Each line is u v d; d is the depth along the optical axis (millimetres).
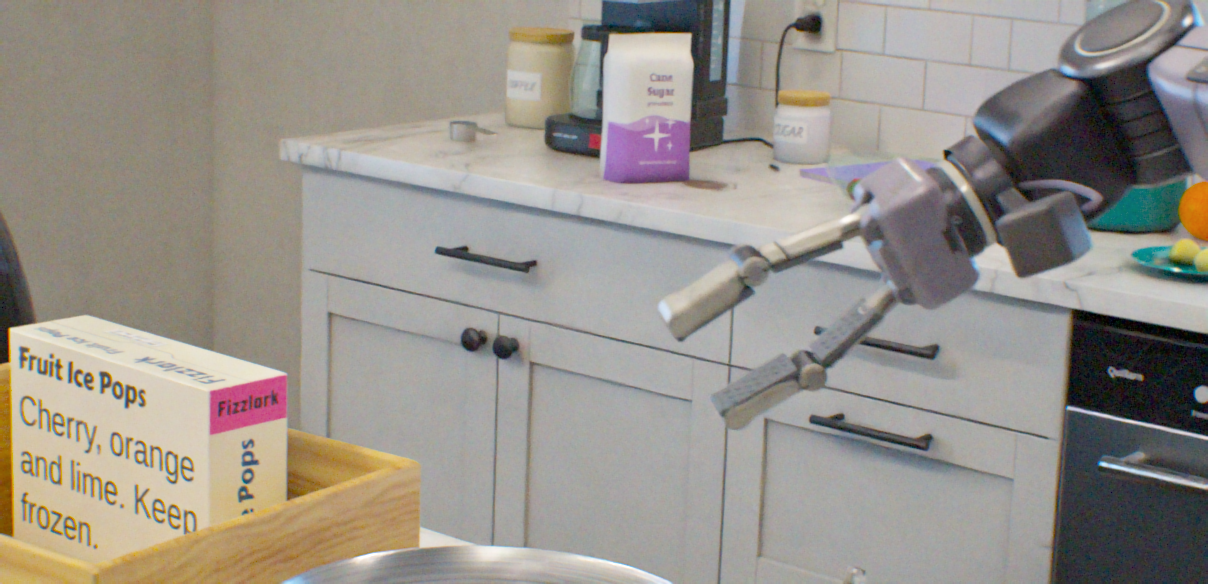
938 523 2798
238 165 4425
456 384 3286
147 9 4281
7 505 1572
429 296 3297
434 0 4036
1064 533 2666
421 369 3327
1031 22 3290
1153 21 889
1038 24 3283
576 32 3830
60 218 4202
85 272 4267
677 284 2993
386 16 4116
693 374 2997
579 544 3178
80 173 4221
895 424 2808
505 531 3254
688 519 3037
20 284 2192
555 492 3193
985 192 890
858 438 2846
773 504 2954
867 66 3476
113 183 4284
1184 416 2547
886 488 2839
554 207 3076
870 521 2862
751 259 887
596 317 3090
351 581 1244
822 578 2911
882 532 2852
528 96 3590
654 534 3089
